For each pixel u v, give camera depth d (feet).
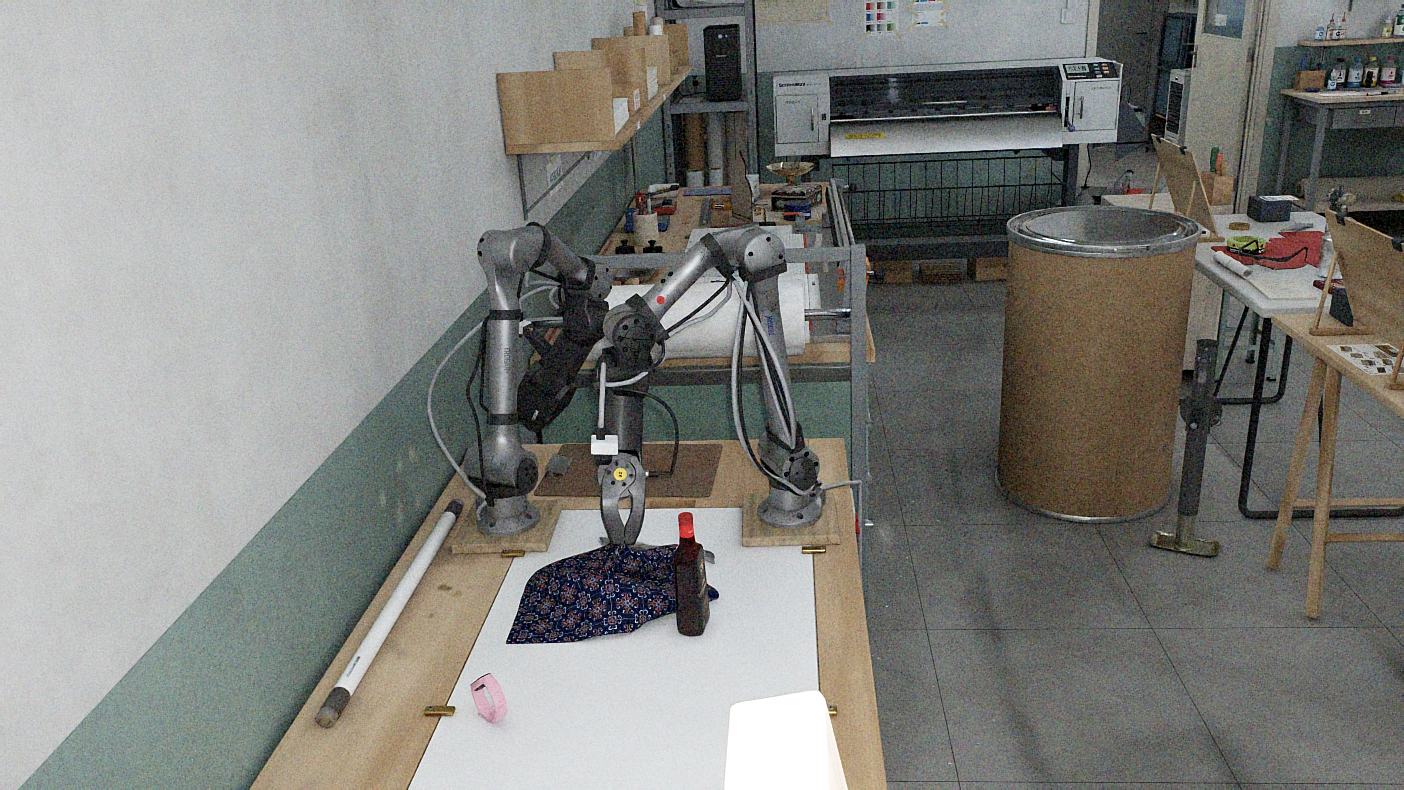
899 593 10.386
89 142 3.378
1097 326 10.724
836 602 5.176
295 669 4.656
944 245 19.578
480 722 4.477
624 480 5.111
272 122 4.577
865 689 4.544
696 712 4.464
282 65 4.680
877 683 9.109
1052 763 8.100
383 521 5.682
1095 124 17.952
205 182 4.042
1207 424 10.375
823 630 4.964
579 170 11.208
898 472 12.844
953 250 19.600
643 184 16.012
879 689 9.032
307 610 4.782
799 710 0.639
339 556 5.128
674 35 14.374
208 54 4.084
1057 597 10.179
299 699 4.686
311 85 4.959
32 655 3.074
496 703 4.374
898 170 23.180
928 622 9.907
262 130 4.488
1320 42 21.192
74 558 3.262
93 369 3.371
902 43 22.248
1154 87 31.395
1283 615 9.717
